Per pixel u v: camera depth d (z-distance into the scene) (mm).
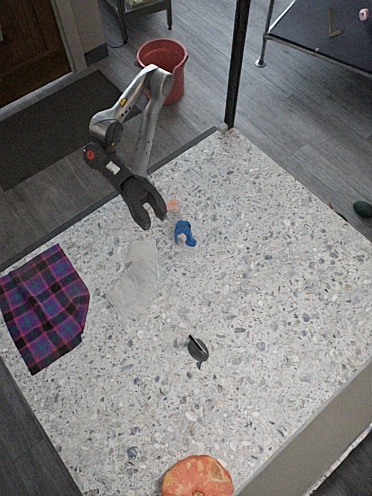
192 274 1328
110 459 1085
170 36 3180
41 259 1368
